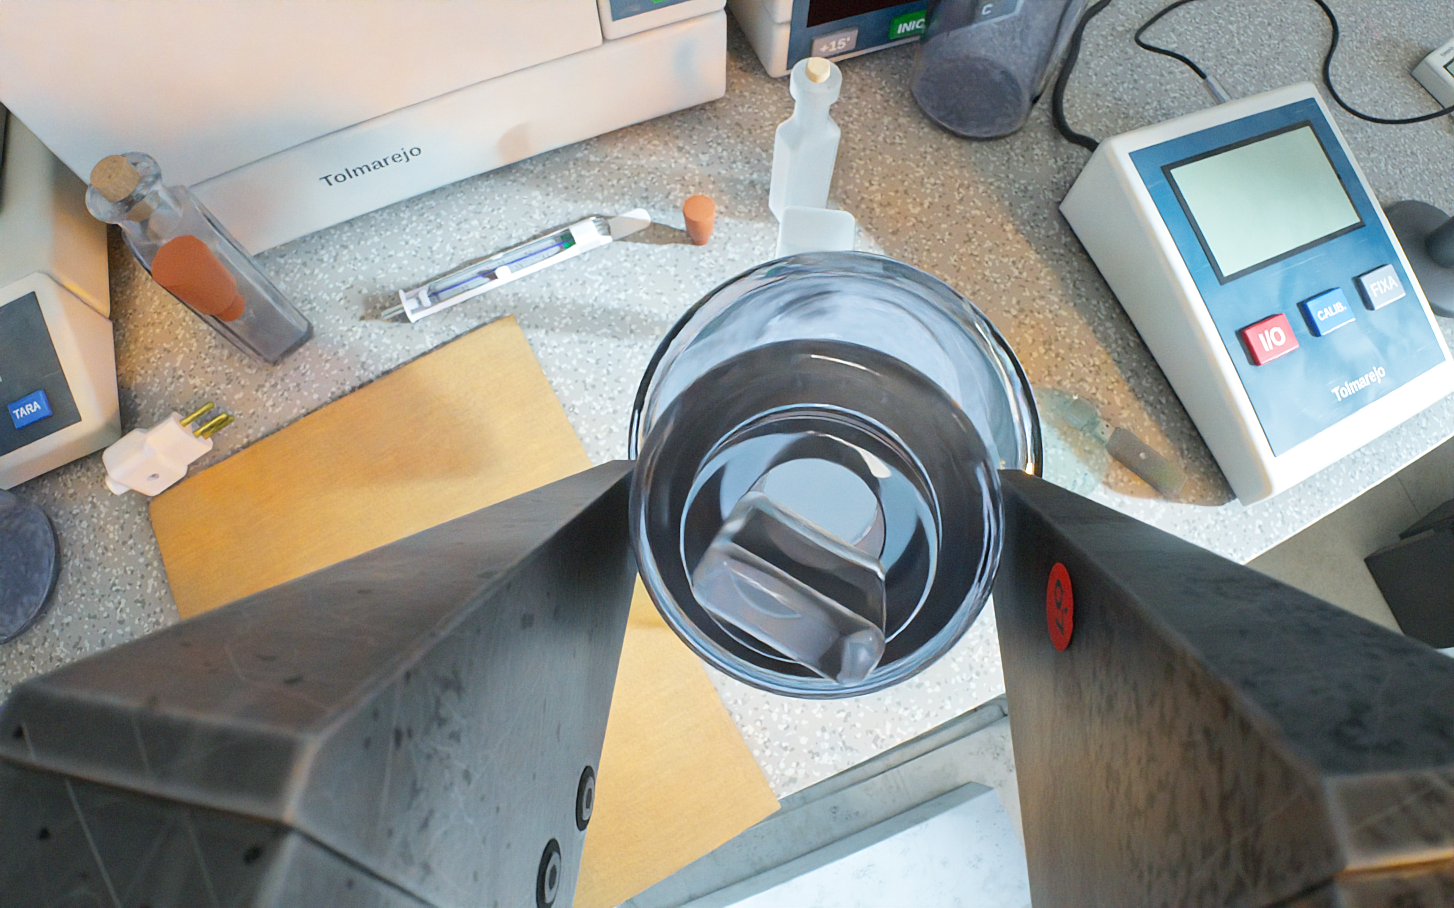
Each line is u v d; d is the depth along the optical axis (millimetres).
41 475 372
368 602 64
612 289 422
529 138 424
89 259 385
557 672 87
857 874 892
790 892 883
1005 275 435
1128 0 524
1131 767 64
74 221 379
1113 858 66
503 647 71
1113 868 65
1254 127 397
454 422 388
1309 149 398
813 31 442
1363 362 377
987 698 354
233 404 391
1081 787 76
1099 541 84
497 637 70
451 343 403
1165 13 519
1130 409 408
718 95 455
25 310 341
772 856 985
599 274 425
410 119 377
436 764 58
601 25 378
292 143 357
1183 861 52
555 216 438
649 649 353
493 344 404
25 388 344
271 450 379
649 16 381
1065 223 449
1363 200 398
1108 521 92
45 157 368
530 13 350
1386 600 1276
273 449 379
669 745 338
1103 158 388
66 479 372
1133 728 64
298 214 399
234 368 398
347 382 398
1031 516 100
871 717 350
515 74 382
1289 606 63
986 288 431
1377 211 398
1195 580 70
